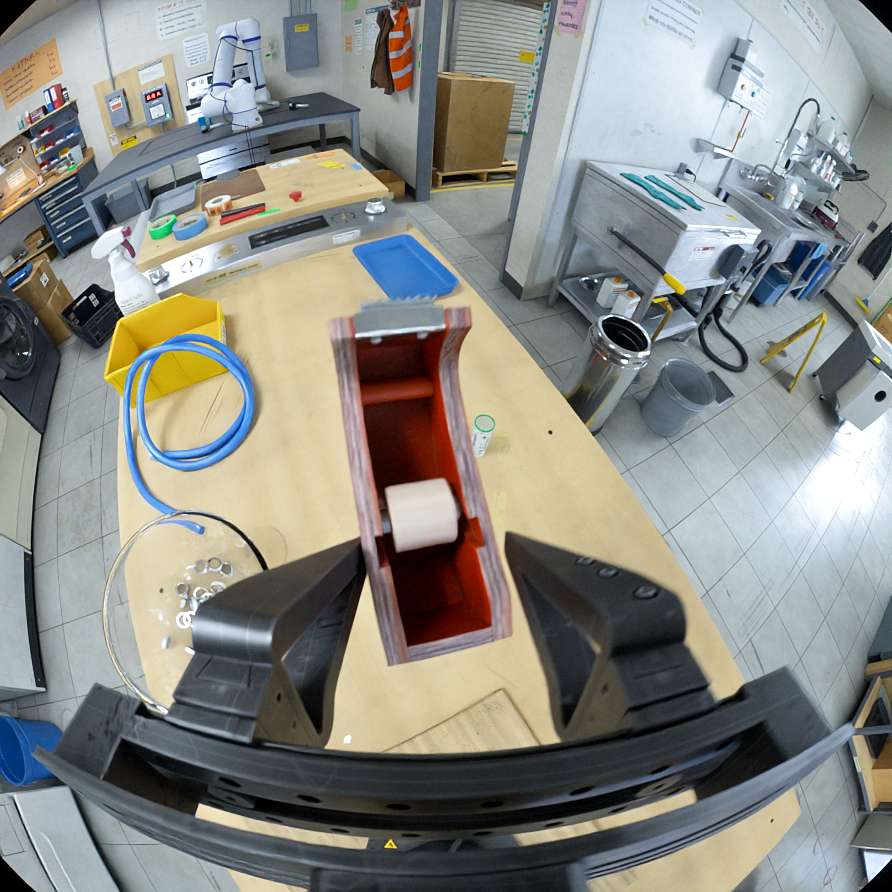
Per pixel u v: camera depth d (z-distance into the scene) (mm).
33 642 863
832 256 2639
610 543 528
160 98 2149
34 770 466
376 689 406
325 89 3103
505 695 402
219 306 669
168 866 561
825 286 3061
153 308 600
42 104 1274
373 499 131
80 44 1044
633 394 1844
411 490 138
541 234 1773
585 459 600
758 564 1388
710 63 1011
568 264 1883
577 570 92
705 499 1553
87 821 543
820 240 1866
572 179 1524
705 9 709
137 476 503
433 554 184
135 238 2098
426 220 2621
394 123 2539
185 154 1522
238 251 776
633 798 52
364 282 796
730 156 1506
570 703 86
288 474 547
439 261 808
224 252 775
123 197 2583
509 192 3073
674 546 1425
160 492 508
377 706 395
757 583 1339
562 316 2114
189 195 1018
